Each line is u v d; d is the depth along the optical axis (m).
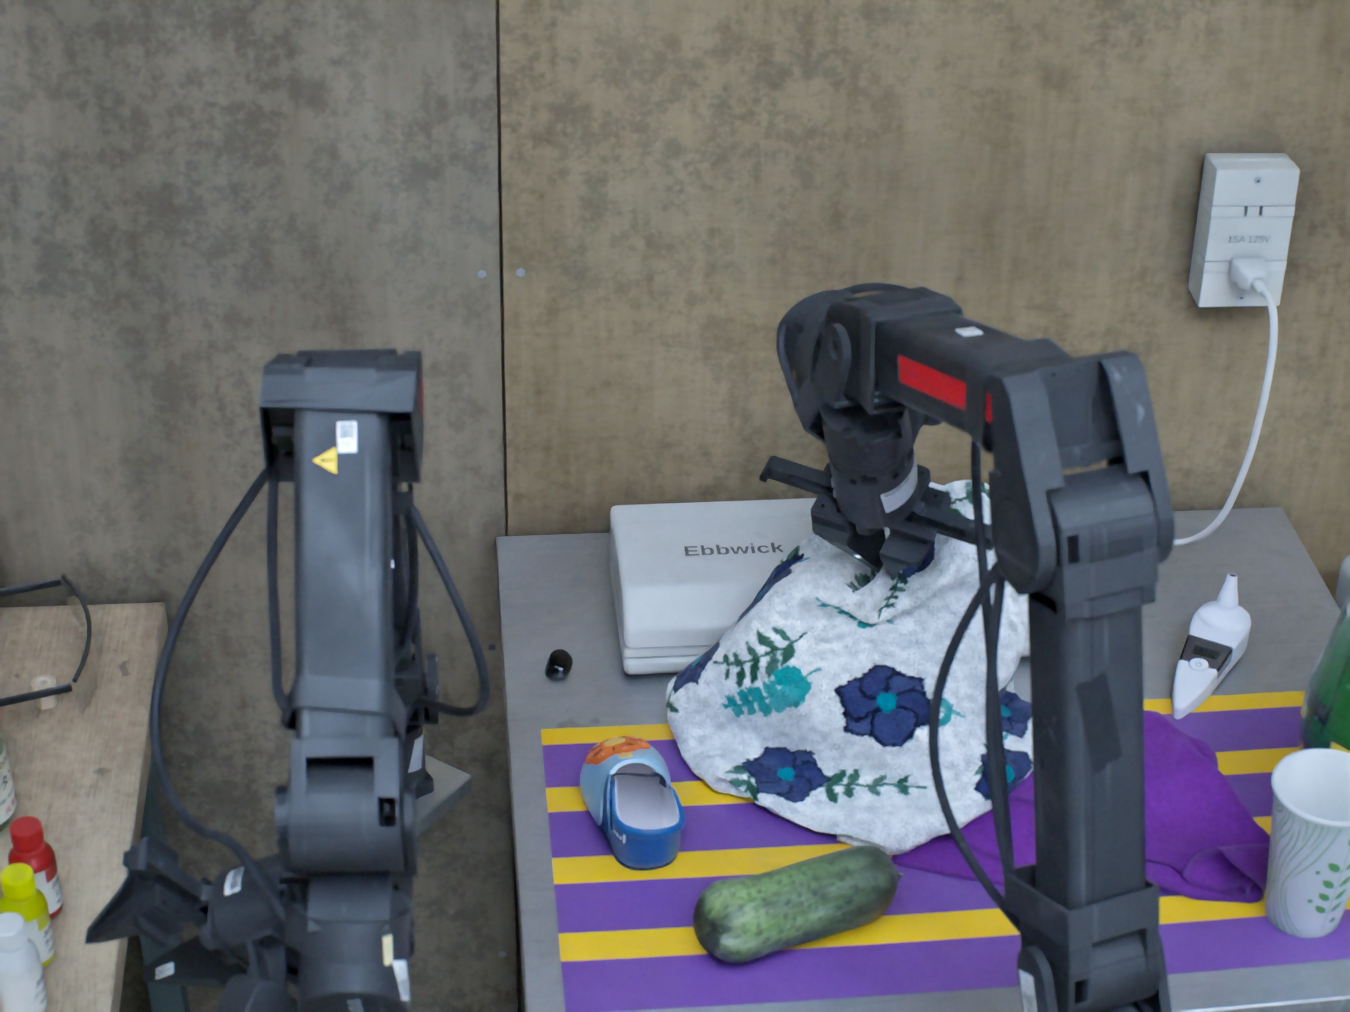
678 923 1.557
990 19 1.764
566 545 1.943
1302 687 1.796
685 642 1.766
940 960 1.532
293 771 1.250
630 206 1.816
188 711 2.021
